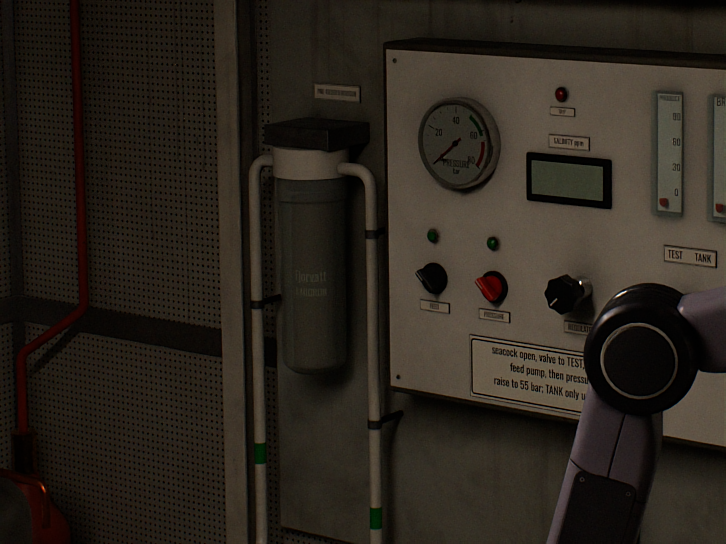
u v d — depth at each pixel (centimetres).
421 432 283.1
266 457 292.8
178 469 315.2
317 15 286.2
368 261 276.2
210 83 302.6
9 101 328.2
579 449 137.6
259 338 290.0
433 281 265.9
